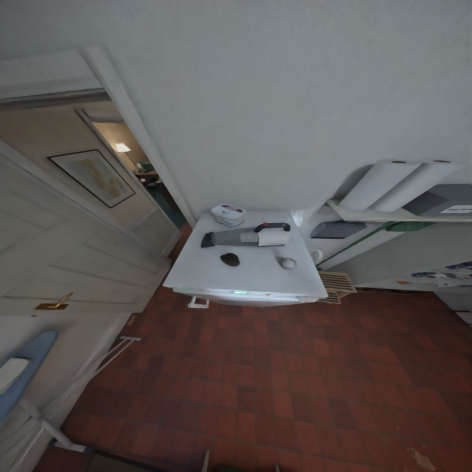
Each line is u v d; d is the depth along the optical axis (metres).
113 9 0.271
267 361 1.162
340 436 0.870
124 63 0.331
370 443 0.846
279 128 0.425
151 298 1.654
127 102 0.384
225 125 0.428
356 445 0.843
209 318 1.447
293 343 1.248
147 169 4.366
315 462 0.808
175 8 0.265
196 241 0.572
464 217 0.492
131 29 0.289
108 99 0.420
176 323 1.426
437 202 0.458
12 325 0.747
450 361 1.106
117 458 0.849
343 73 0.320
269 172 0.561
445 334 1.242
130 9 0.269
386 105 0.362
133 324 1.440
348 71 0.317
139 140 0.477
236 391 1.040
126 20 0.280
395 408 0.942
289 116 0.397
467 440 0.837
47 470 0.832
